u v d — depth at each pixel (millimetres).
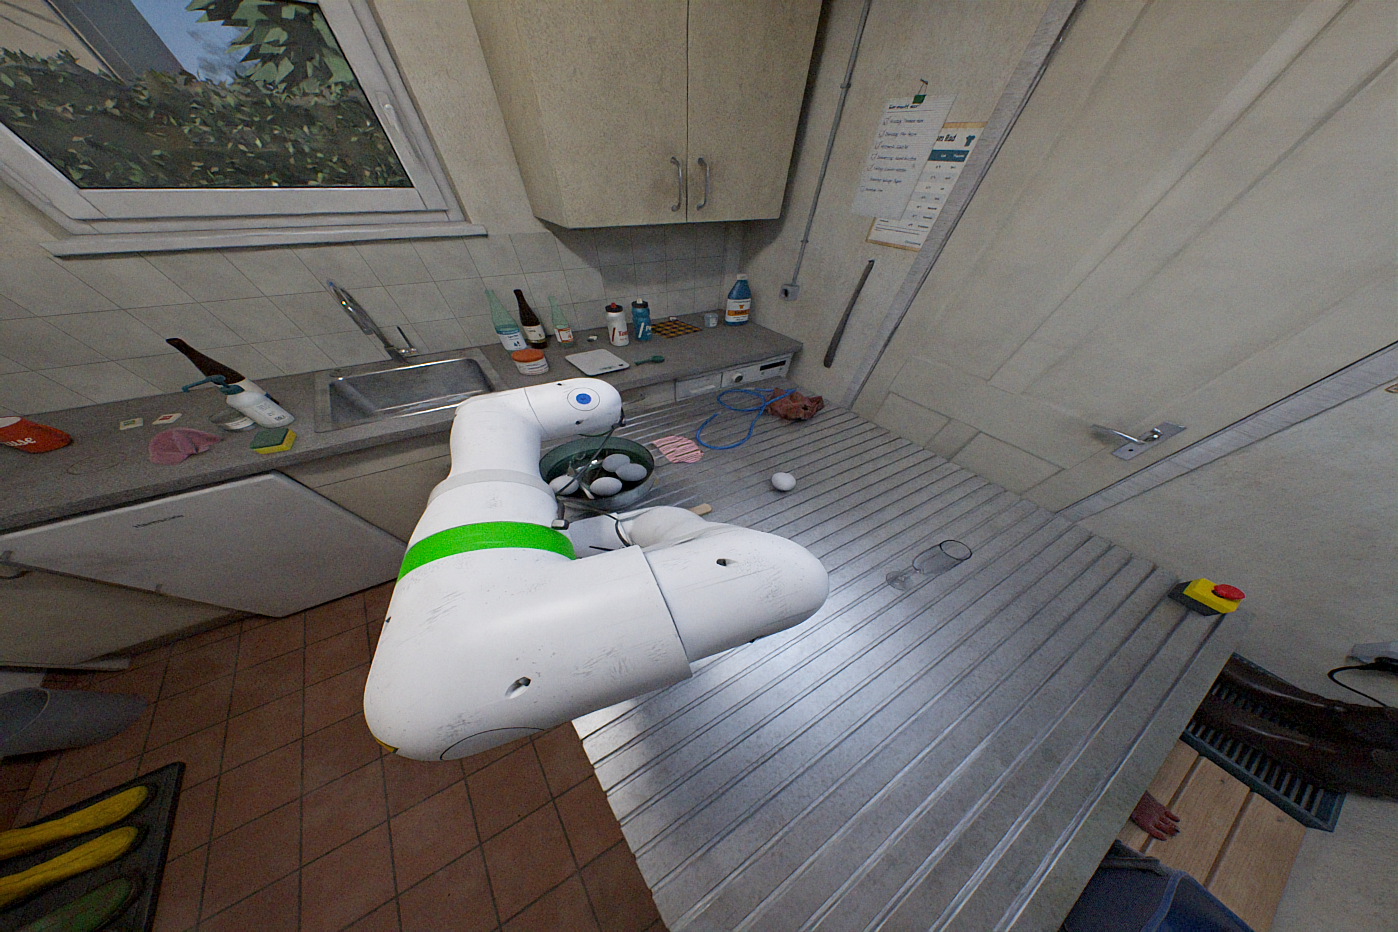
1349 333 653
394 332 1289
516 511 288
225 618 1381
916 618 747
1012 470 1237
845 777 561
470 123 990
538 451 459
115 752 1105
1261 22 580
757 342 1568
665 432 1214
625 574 222
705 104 968
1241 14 589
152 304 977
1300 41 568
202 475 876
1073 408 1027
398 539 1402
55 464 881
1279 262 672
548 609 202
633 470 927
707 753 570
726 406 1333
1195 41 629
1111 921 549
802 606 238
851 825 517
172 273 951
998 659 690
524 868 951
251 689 1241
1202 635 737
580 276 1435
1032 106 801
